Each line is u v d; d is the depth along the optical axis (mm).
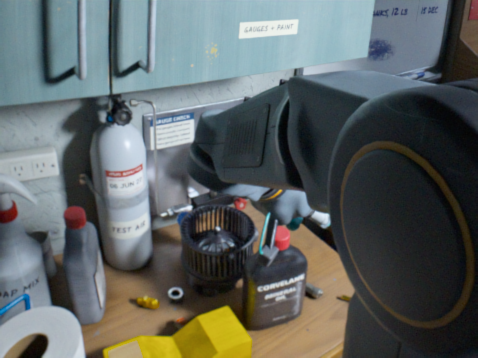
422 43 1463
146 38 502
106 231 703
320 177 201
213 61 577
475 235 101
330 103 194
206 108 915
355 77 232
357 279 146
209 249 725
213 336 556
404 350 137
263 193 449
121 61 484
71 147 715
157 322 612
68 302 602
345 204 150
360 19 775
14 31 387
